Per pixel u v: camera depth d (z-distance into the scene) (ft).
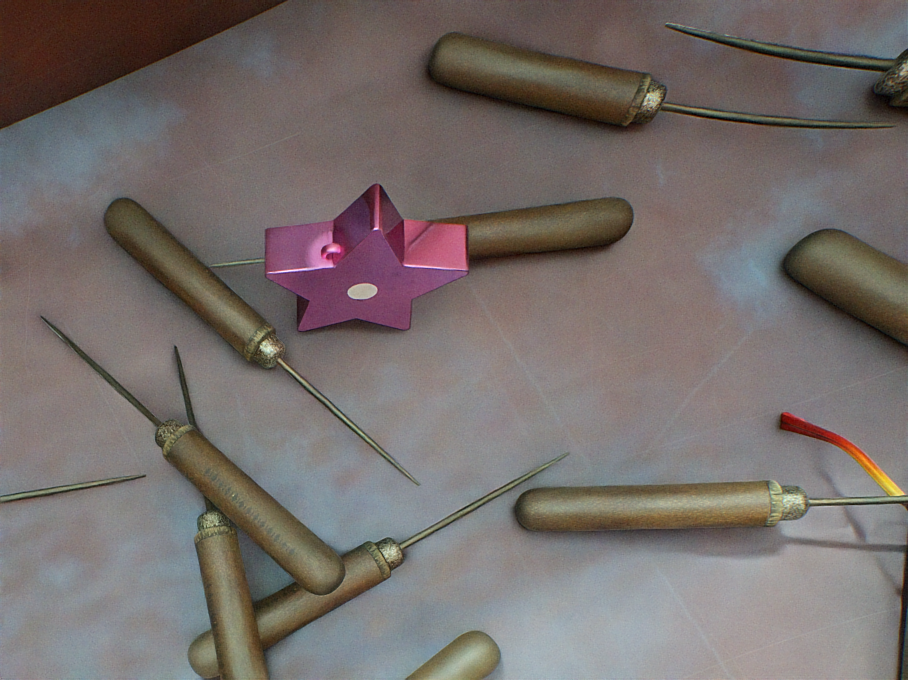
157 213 1.366
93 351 1.335
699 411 1.307
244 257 1.354
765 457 1.295
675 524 1.184
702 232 1.347
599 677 1.252
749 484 1.160
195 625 1.270
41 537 1.293
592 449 1.301
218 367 1.328
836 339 1.319
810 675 1.249
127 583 1.281
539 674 1.253
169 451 1.199
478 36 1.400
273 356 1.270
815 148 1.361
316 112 1.387
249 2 1.377
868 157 1.356
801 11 1.389
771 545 1.276
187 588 1.279
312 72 1.397
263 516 1.130
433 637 1.263
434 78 1.364
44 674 1.263
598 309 1.332
